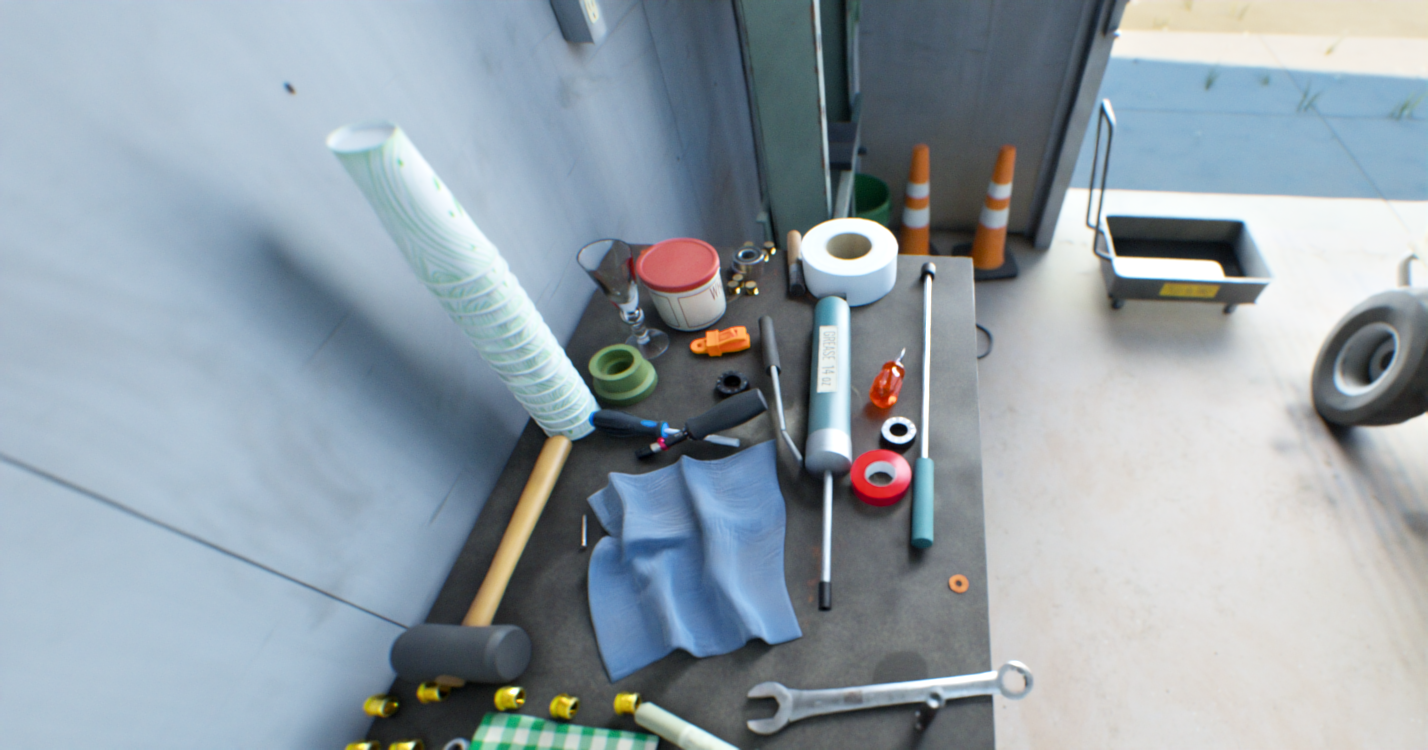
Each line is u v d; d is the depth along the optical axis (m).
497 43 0.646
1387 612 1.538
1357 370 1.835
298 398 0.454
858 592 0.586
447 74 0.580
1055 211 2.275
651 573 0.573
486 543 0.616
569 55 0.782
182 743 0.391
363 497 0.515
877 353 0.777
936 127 2.118
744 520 0.620
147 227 0.357
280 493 0.444
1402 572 1.602
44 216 0.314
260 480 0.430
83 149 0.327
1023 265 2.362
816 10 0.853
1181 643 1.490
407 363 0.553
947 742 0.508
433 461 0.591
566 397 0.643
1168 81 3.311
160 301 0.366
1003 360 2.059
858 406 0.724
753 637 0.535
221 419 0.403
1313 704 1.407
